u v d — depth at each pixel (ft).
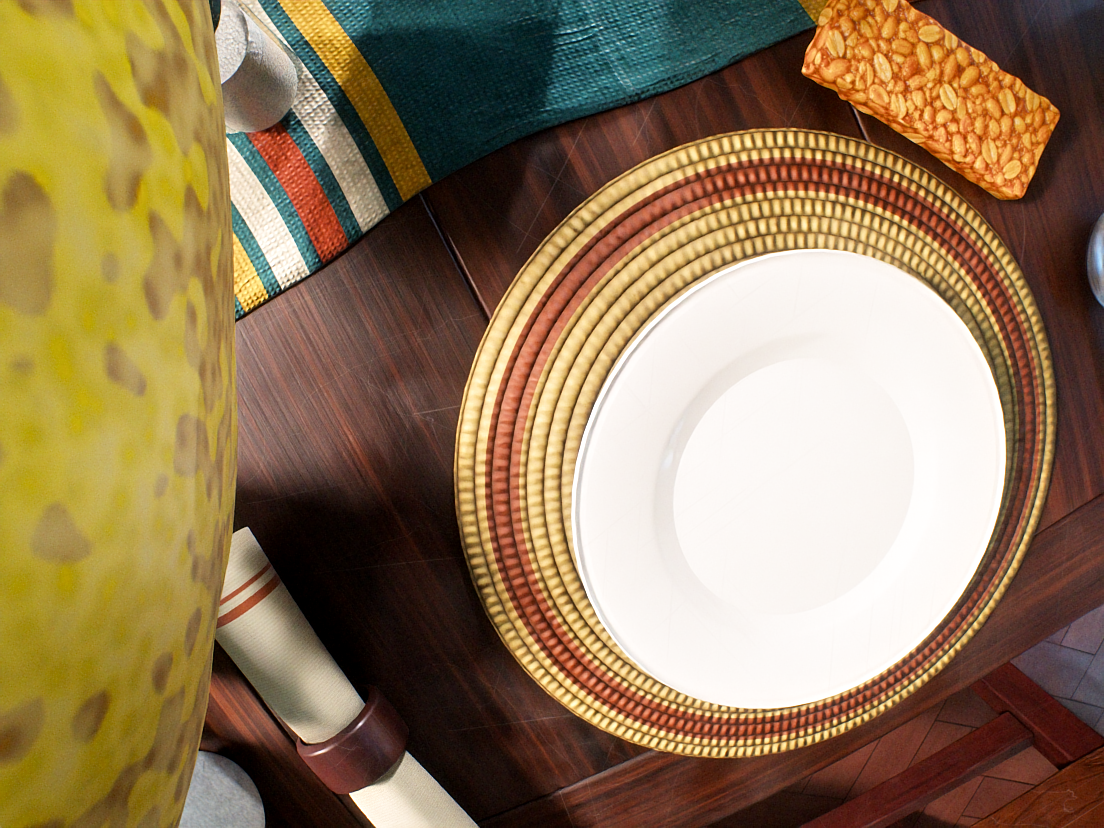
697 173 0.740
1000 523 0.867
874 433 0.799
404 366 0.782
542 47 0.707
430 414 0.796
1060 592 0.920
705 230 0.755
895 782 1.615
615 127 0.737
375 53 0.698
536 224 0.757
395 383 0.786
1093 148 0.770
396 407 0.792
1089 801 1.302
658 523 0.796
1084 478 0.879
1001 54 0.736
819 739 0.926
